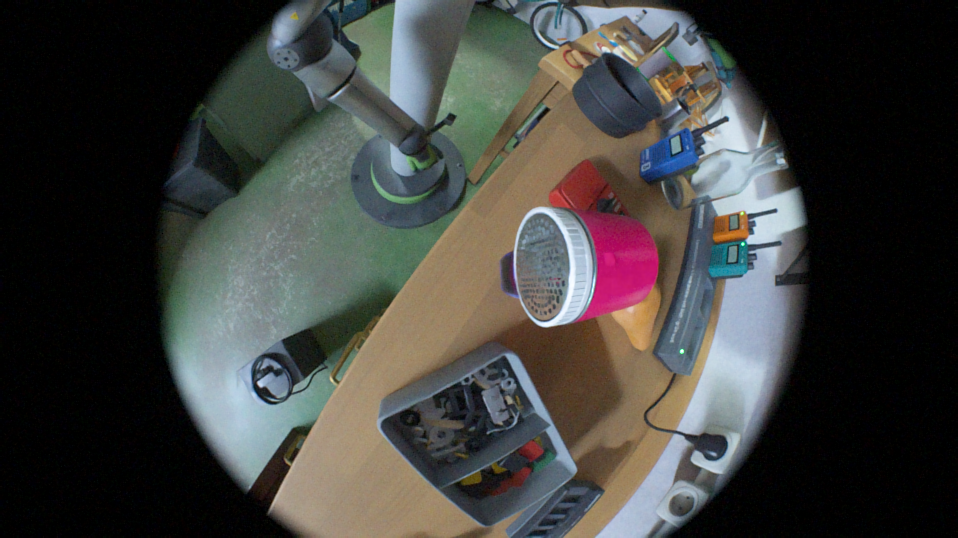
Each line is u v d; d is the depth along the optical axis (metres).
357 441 0.186
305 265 0.943
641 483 0.235
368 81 0.297
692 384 0.285
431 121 0.652
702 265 0.293
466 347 0.228
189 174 0.442
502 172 0.254
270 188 0.894
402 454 0.158
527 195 0.260
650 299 0.220
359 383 0.195
